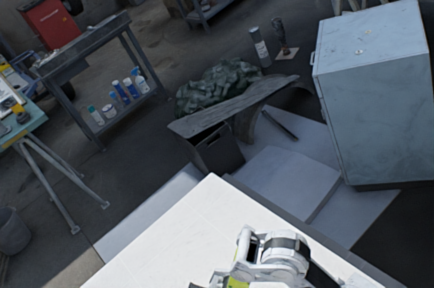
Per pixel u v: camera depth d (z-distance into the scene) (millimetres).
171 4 5372
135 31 5755
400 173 2028
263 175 2489
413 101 1740
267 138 2832
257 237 763
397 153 1948
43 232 3025
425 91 1695
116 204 2936
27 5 5521
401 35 1739
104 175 3283
